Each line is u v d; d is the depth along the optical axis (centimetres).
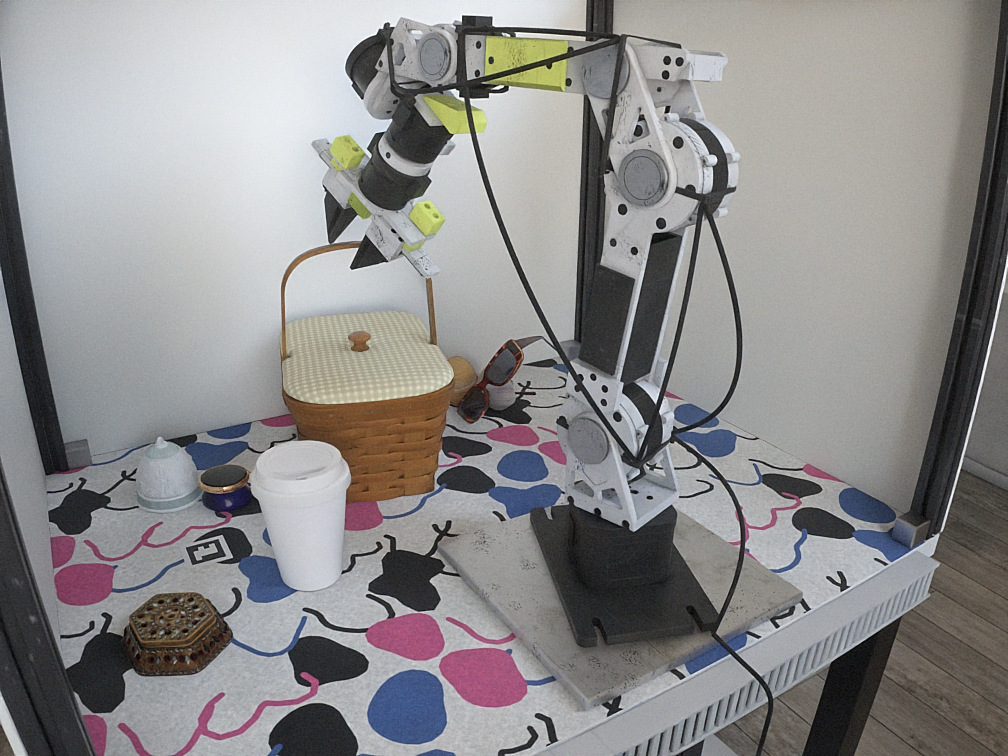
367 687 60.4
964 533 211.7
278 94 93.2
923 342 78.5
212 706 57.6
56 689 34.0
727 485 64.4
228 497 84.0
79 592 69.8
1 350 67.7
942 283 75.2
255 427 104.3
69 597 69.0
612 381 63.1
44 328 87.6
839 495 88.2
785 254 92.7
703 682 61.3
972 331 70.4
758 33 88.9
